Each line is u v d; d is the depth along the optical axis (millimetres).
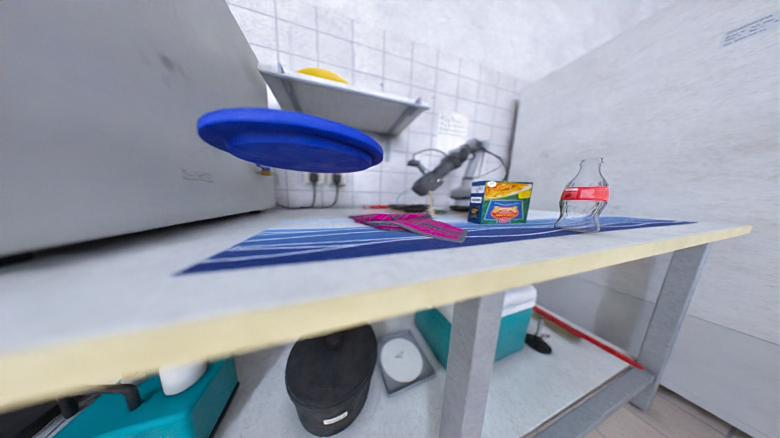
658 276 533
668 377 520
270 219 368
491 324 186
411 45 742
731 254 434
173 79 210
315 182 662
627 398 434
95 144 140
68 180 126
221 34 304
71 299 82
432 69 790
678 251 452
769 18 392
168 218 201
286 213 499
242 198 363
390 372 476
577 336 574
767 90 395
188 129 231
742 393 425
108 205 148
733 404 435
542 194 826
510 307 469
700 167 469
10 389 56
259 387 437
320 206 734
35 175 112
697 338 477
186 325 68
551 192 791
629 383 462
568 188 273
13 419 264
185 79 227
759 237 405
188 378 316
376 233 236
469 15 812
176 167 212
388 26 706
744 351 422
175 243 178
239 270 116
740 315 426
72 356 59
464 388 200
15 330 63
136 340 64
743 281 422
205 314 73
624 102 589
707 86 458
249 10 558
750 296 415
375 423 371
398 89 756
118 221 154
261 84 472
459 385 208
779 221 387
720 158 444
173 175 208
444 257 147
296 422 370
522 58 956
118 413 281
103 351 62
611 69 615
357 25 663
